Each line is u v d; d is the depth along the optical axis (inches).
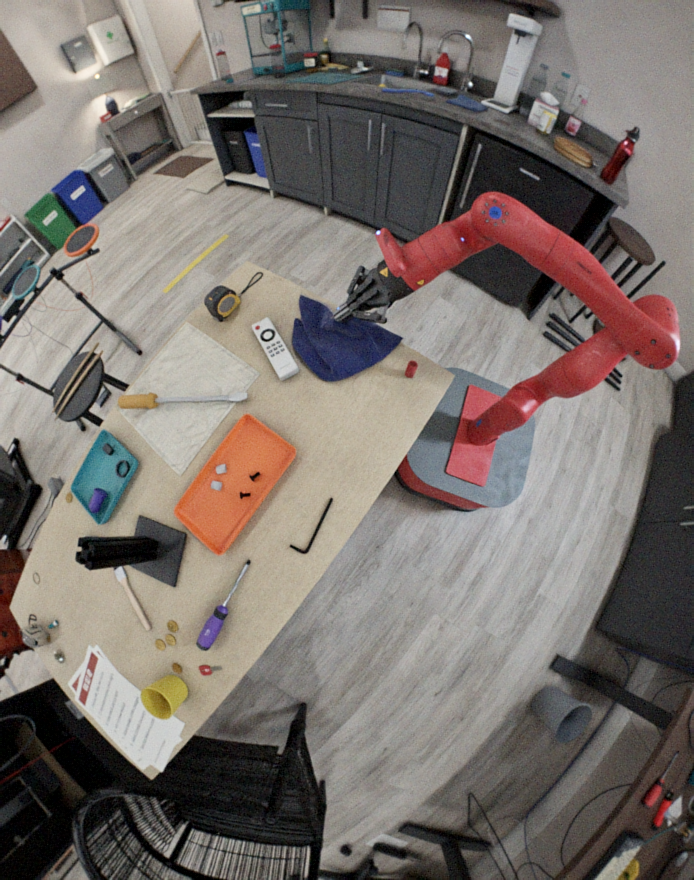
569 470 49.56
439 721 37.22
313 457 21.17
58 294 65.64
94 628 16.96
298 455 21.21
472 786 31.47
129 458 21.02
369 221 61.97
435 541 46.71
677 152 19.60
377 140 41.42
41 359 58.53
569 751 31.75
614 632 33.78
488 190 39.35
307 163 54.49
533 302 60.67
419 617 43.20
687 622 21.36
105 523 19.60
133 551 16.11
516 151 30.15
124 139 70.27
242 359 23.42
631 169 28.80
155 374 23.18
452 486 37.58
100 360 37.59
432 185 45.15
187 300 61.03
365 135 41.67
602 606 41.61
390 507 48.37
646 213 33.36
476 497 37.12
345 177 53.73
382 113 38.14
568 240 11.75
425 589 44.52
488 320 58.74
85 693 14.81
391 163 45.16
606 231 38.39
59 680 14.85
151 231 70.45
